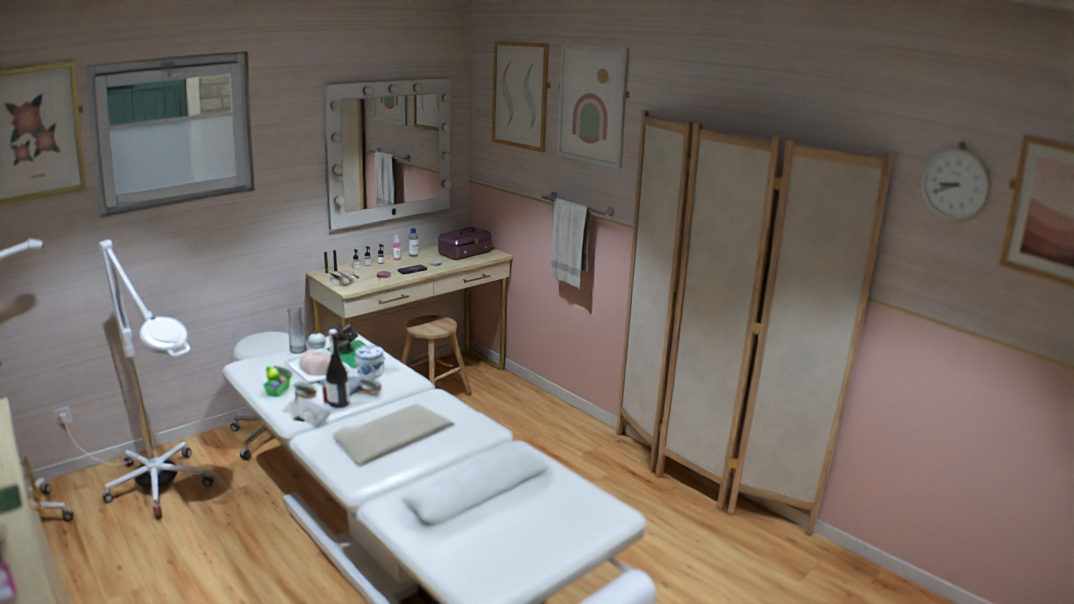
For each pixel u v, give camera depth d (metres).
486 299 4.540
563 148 3.729
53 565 2.144
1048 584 2.244
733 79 2.899
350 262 4.003
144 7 2.825
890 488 2.733
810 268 2.697
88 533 2.751
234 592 2.558
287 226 3.672
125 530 2.811
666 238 3.181
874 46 2.411
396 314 4.327
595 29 3.394
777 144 2.611
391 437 2.540
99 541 2.715
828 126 2.632
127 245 3.105
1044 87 1.985
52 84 2.637
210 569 2.662
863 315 2.645
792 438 2.940
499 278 4.230
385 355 3.227
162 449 3.442
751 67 2.822
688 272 3.076
